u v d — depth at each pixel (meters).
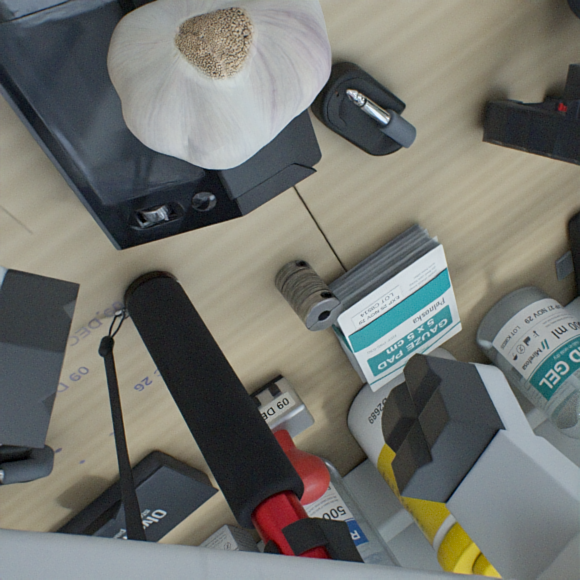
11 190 0.304
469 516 0.108
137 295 0.362
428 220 0.466
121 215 0.295
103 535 0.480
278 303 0.443
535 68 0.423
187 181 0.286
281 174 0.301
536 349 0.547
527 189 0.501
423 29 0.361
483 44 0.389
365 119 0.363
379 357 0.491
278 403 0.477
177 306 0.353
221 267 0.398
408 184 0.433
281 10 0.206
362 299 0.438
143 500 0.477
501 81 0.415
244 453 0.292
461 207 0.475
